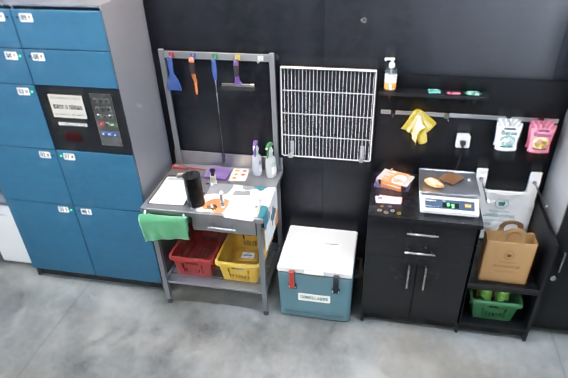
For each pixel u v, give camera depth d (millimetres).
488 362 2835
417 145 2890
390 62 2624
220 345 2979
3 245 3576
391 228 2688
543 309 2888
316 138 3013
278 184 3061
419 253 2694
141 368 2850
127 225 3085
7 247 3580
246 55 2769
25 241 3349
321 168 3122
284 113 2962
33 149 2894
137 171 2859
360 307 3217
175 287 3411
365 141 2961
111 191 2957
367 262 2850
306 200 3278
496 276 2801
